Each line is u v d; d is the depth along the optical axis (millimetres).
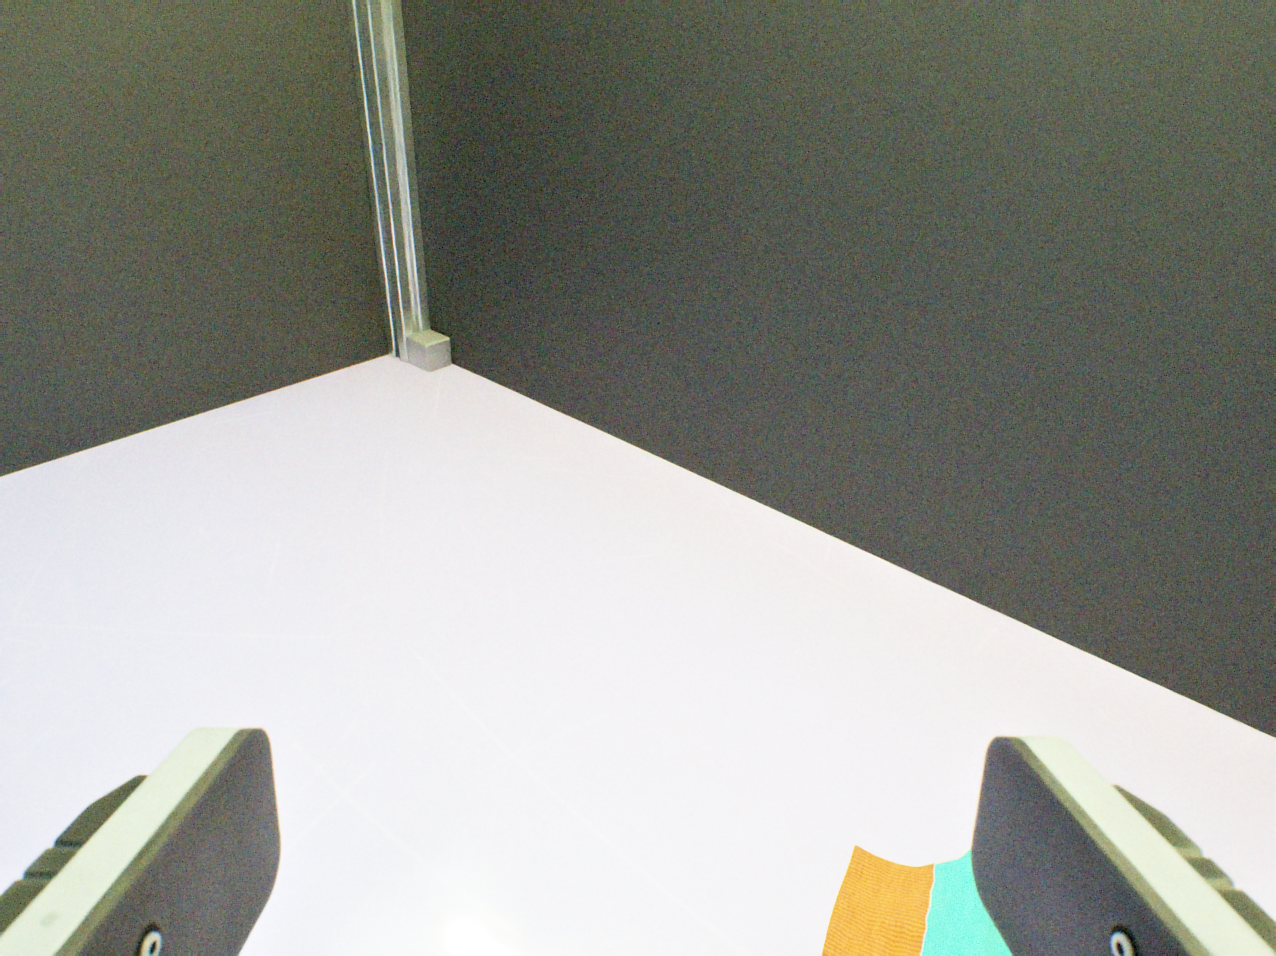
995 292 535
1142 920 66
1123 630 564
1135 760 505
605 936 398
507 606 606
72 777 463
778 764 491
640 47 643
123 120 697
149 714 505
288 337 891
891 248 570
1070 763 84
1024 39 471
